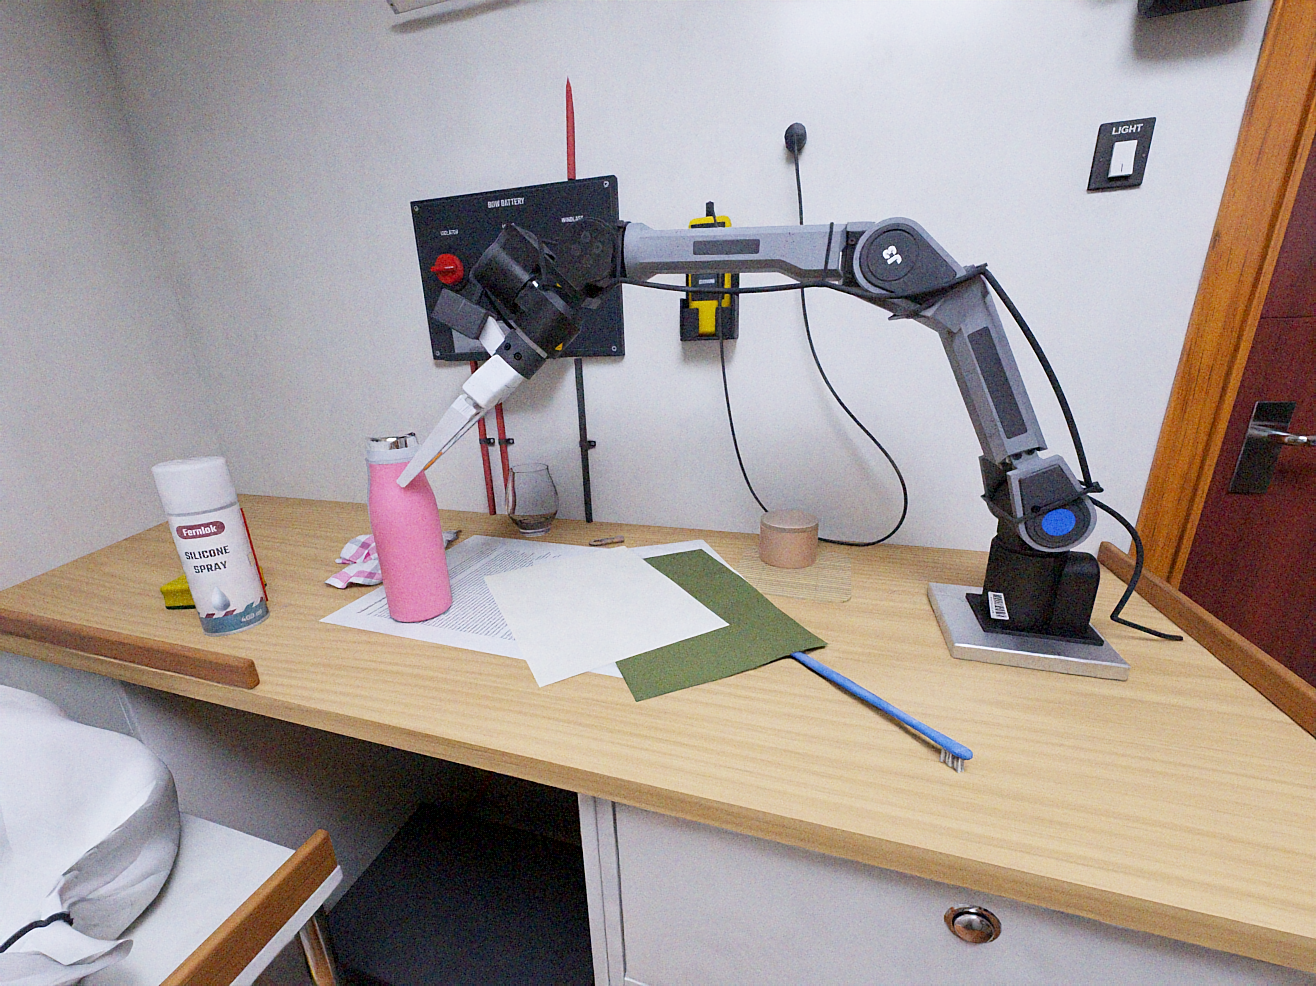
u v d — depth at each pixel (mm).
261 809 760
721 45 678
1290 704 420
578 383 857
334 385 1031
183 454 1076
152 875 477
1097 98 587
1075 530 472
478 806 1282
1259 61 538
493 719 449
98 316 908
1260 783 363
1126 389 657
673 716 445
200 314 1081
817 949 396
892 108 644
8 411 758
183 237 1035
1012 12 587
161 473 538
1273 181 558
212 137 947
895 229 435
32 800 419
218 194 980
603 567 739
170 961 455
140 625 625
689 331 754
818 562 733
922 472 756
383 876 848
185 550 564
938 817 345
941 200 657
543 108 765
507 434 946
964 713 438
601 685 489
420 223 857
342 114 860
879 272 446
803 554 708
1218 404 632
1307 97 539
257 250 991
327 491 1121
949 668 498
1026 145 617
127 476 944
